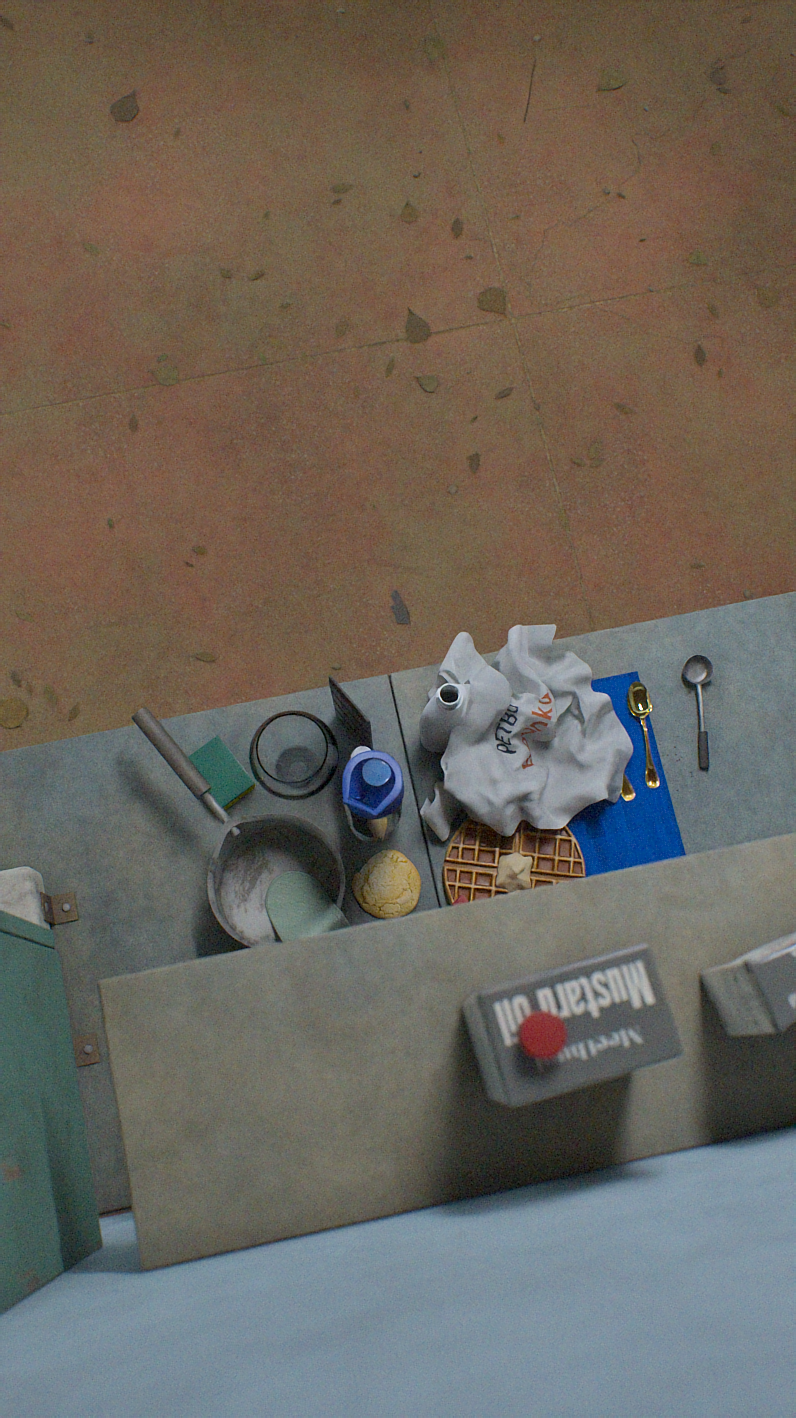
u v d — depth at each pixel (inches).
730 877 38.51
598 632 69.07
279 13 117.95
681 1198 28.26
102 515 106.38
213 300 111.06
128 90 115.96
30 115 115.30
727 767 67.36
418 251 112.27
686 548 105.92
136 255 112.05
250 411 108.63
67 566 105.32
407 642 103.93
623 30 117.68
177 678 103.14
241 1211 36.25
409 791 66.99
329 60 116.79
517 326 110.60
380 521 106.37
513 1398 15.67
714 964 37.91
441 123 115.30
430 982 37.75
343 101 115.79
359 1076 37.12
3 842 66.27
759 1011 33.26
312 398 108.94
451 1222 32.46
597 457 107.78
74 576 105.12
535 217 113.09
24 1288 35.87
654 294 111.38
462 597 104.85
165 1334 25.37
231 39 117.27
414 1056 37.26
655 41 117.42
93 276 111.55
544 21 117.87
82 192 113.48
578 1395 15.21
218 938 65.18
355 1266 28.73
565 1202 31.58
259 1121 36.82
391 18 117.88
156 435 108.08
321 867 65.88
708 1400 13.97
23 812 66.64
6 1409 21.54
